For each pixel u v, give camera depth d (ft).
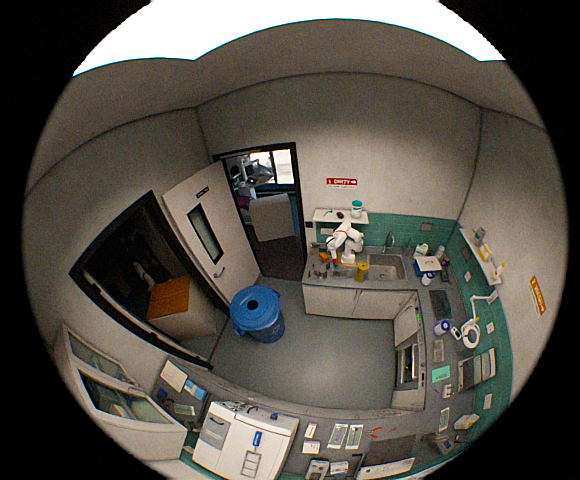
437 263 4.594
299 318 7.365
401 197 4.737
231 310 5.517
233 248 6.699
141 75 0.761
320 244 6.794
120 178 2.326
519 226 1.346
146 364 2.546
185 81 1.738
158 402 1.987
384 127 3.562
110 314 1.957
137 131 2.394
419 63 1.260
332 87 3.206
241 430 1.355
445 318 3.355
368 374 4.783
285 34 1.048
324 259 5.929
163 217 3.832
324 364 5.500
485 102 1.154
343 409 3.797
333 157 4.560
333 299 5.893
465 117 2.240
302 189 5.507
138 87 0.990
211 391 2.750
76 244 1.288
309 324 7.064
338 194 5.309
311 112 3.820
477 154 2.725
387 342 5.678
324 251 6.444
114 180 2.168
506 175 1.626
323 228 6.296
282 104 3.802
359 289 5.157
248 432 1.335
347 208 5.557
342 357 5.617
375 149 4.056
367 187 4.883
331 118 3.815
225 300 6.977
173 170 3.963
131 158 2.495
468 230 3.543
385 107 3.178
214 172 5.121
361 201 5.251
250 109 4.026
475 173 3.071
